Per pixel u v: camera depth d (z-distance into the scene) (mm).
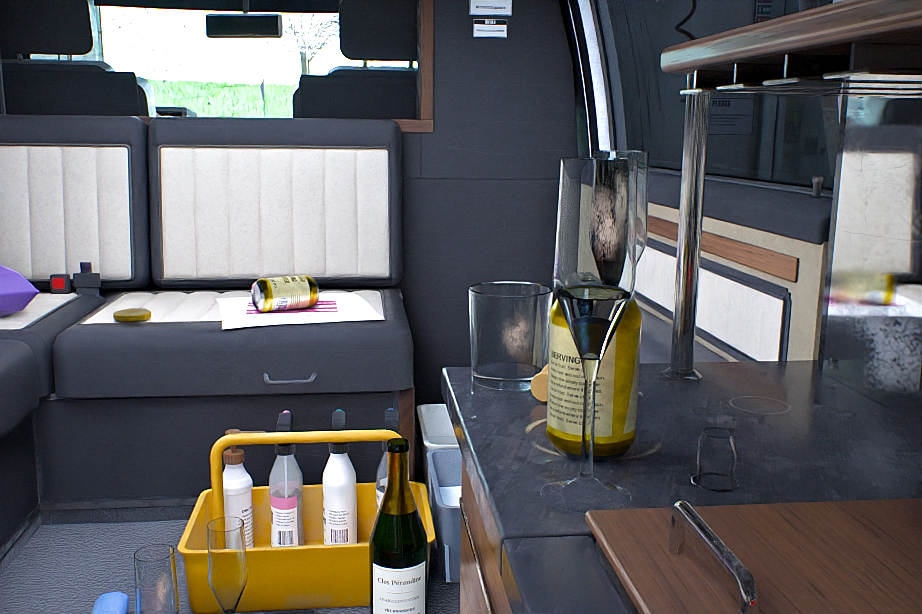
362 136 2069
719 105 1465
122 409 1656
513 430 725
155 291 2159
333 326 1672
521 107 2186
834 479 630
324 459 1720
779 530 516
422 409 1976
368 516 1622
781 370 918
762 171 1340
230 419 1683
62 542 1621
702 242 1334
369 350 1657
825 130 1146
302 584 1388
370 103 2338
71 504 1682
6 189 1986
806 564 476
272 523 1527
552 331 655
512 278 2269
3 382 1416
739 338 1205
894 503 556
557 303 653
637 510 542
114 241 2020
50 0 2201
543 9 2146
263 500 1596
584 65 2116
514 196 2228
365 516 1622
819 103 1151
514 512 569
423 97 2147
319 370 1654
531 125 2198
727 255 1245
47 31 2230
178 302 1905
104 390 1617
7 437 1522
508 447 686
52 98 2248
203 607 1379
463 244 2238
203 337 1627
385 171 2082
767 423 750
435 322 2269
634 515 534
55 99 2250
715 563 476
